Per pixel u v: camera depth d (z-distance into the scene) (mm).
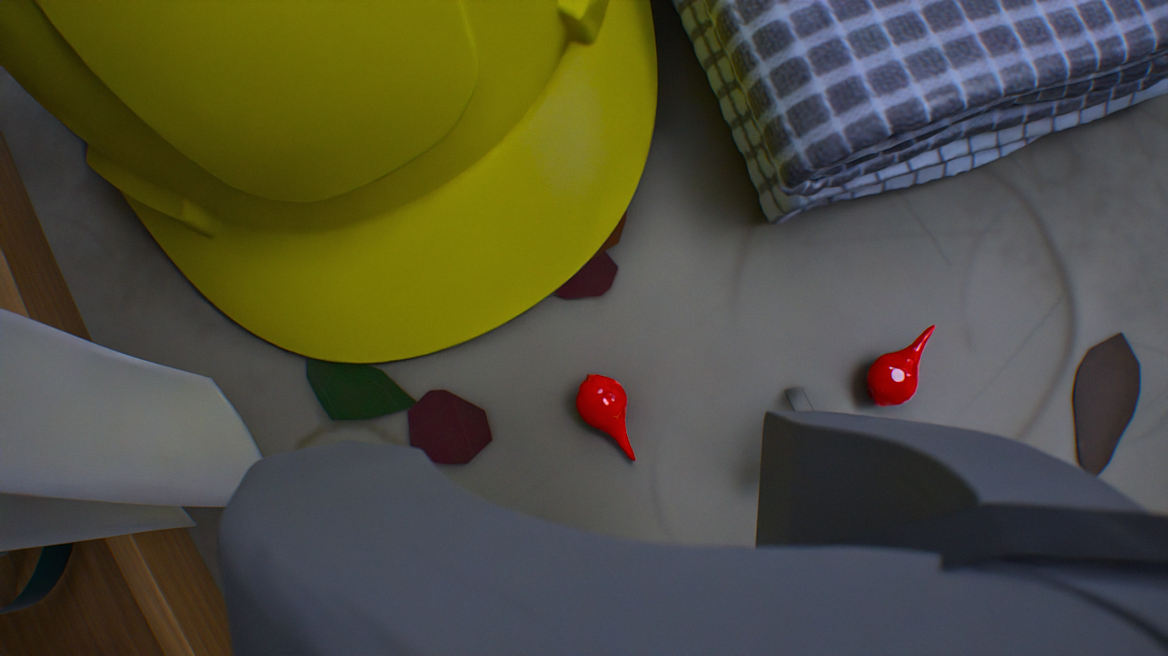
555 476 269
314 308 276
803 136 220
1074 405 255
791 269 274
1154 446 250
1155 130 270
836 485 119
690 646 58
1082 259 264
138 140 209
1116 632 57
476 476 272
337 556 71
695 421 268
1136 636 56
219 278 280
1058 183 270
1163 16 214
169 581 249
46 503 155
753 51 226
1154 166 267
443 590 66
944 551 72
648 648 58
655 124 289
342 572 68
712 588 67
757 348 271
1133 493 248
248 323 283
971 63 209
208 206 253
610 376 274
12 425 118
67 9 166
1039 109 241
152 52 172
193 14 167
